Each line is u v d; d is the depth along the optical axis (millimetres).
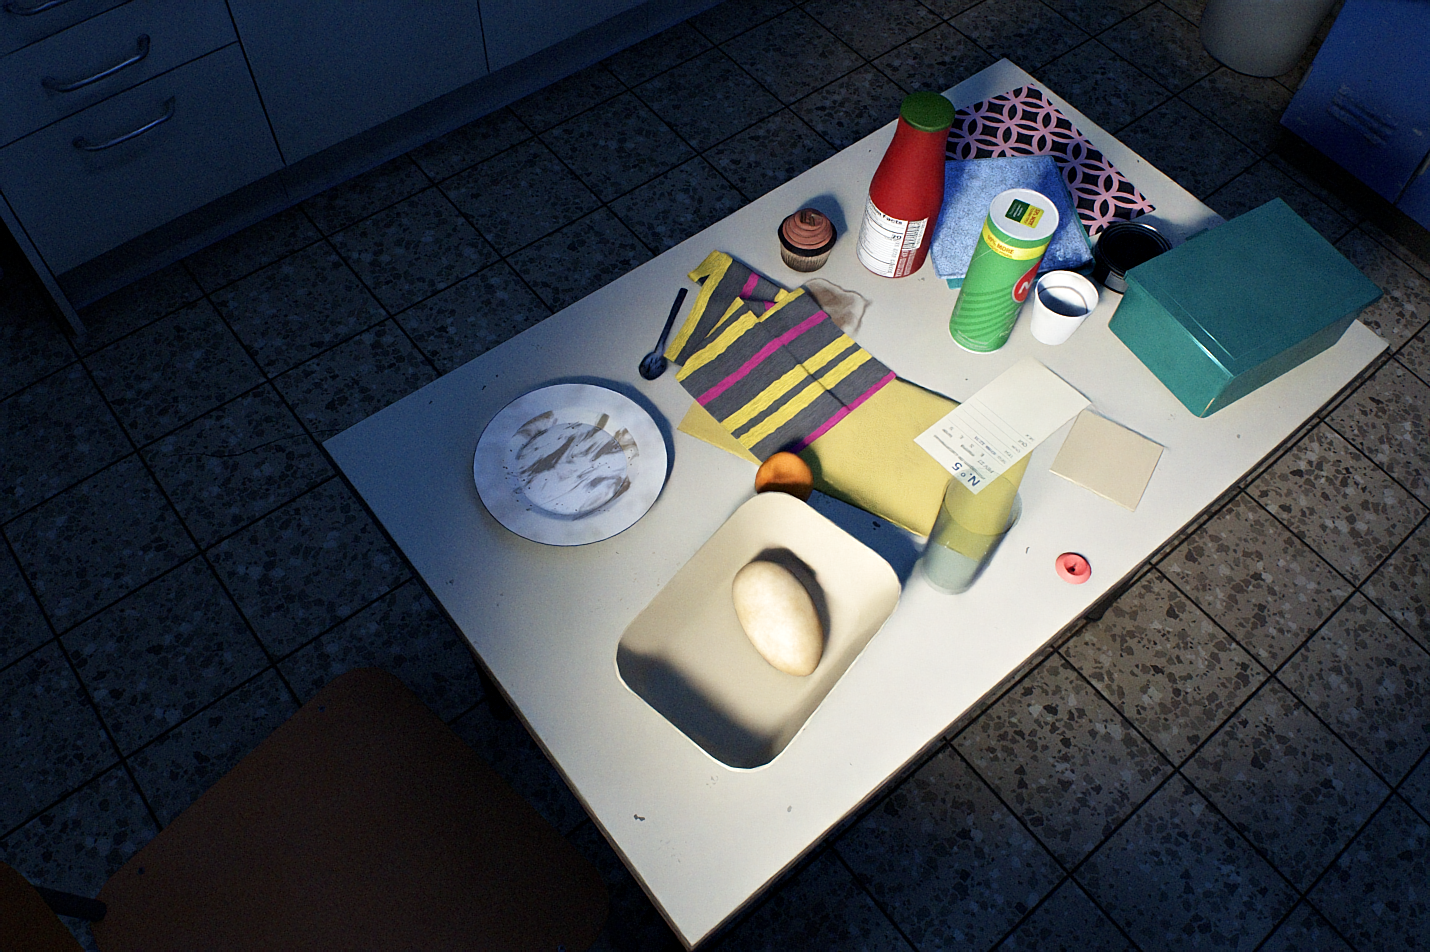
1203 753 1755
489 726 1726
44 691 1723
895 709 996
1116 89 2579
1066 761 1738
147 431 1980
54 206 1866
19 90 1687
